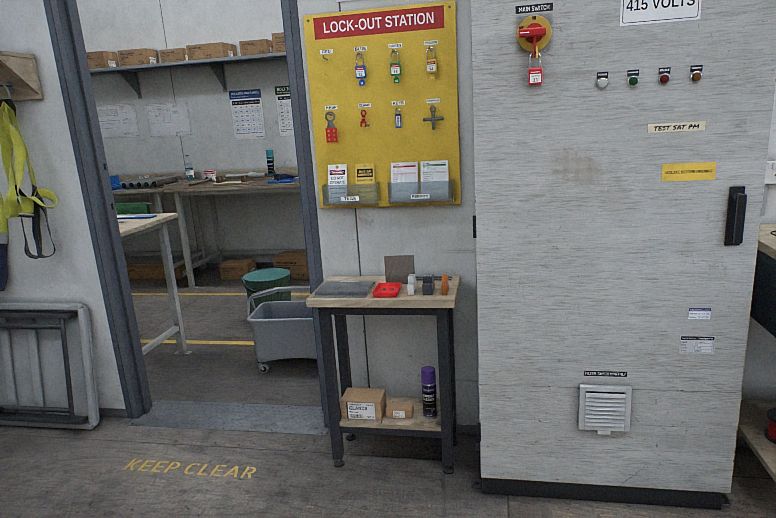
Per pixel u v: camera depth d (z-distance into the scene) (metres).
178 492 2.188
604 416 1.828
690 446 1.822
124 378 2.707
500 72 1.630
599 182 1.659
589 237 1.707
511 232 1.746
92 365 2.652
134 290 4.916
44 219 2.557
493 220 1.747
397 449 2.374
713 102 1.549
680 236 1.658
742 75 1.519
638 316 1.742
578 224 1.702
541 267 1.758
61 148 2.446
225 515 2.044
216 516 2.042
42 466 2.415
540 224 1.723
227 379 3.115
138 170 5.381
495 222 1.747
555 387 1.854
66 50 2.322
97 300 2.620
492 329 1.842
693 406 1.785
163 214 3.317
